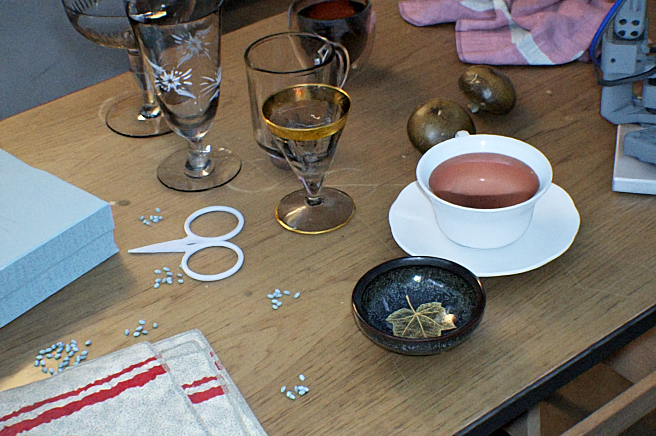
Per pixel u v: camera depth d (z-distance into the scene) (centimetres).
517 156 93.6
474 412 78.2
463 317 83.3
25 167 98.1
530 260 88.6
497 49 116.9
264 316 87.7
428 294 85.9
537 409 130.2
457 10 124.2
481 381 80.5
